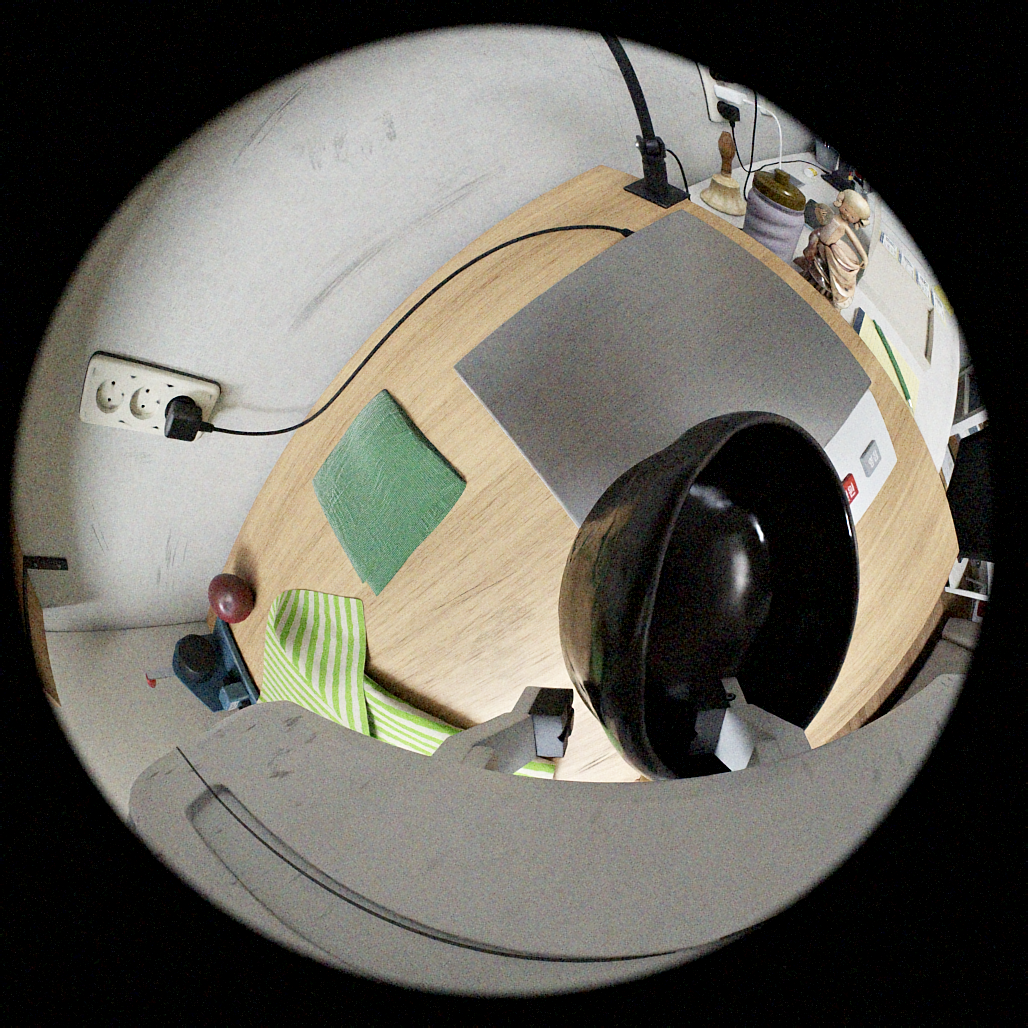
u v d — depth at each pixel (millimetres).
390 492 273
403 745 264
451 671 252
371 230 211
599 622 67
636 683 56
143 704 242
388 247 239
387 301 298
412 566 269
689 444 71
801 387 133
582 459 183
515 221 252
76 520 135
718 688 71
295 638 291
